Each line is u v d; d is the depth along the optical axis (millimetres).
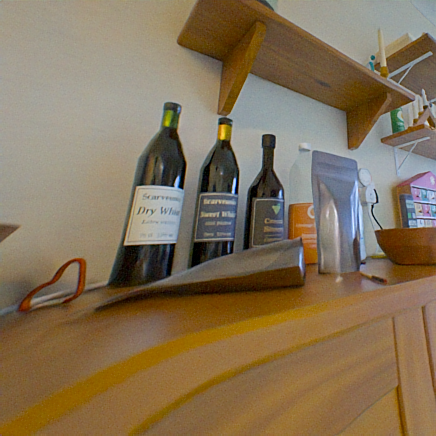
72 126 482
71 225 451
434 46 1105
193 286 277
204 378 156
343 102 931
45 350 193
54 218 444
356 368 248
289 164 768
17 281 421
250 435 184
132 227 403
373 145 1076
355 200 508
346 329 230
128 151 522
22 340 235
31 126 459
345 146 957
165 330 172
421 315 332
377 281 322
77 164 472
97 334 192
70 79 499
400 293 286
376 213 974
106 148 501
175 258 528
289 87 828
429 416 296
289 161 771
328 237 431
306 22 992
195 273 281
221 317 191
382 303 265
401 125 1083
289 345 192
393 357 283
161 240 412
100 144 497
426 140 1108
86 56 522
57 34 511
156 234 410
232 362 166
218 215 483
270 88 796
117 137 516
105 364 143
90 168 480
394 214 1047
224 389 178
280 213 561
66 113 483
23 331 264
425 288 319
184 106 616
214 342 162
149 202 417
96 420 134
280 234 549
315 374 220
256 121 733
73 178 465
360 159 995
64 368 155
